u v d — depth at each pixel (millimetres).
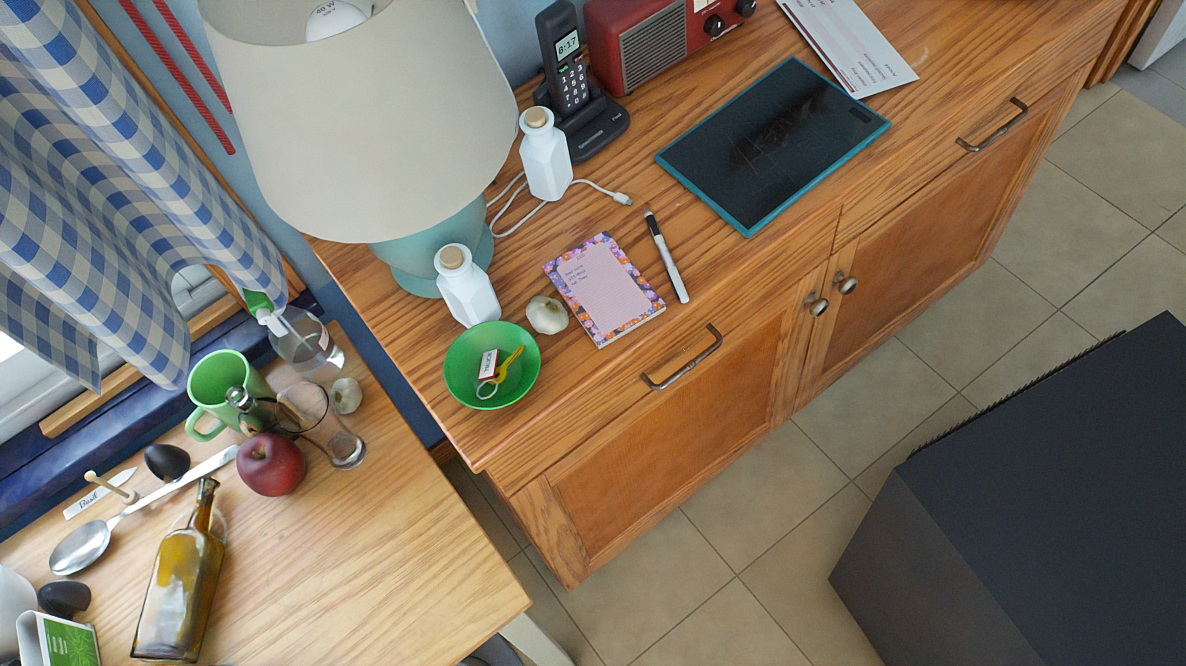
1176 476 1012
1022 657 982
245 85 684
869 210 1149
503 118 811
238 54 659
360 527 1067
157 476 1122
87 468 1135
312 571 1048
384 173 736
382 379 1497
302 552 1061
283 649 1007
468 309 937
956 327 1843
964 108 1061
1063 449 1045
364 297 1038
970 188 1391
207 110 898
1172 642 930
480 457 918
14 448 1137
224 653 1014
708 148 1064
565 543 1352
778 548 1671
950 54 1098
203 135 949
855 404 1791
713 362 1190
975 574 991
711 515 1719
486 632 985
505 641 1652
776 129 1064
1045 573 980
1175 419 1044
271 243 1031
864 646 1566
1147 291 1824
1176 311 1794
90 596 1068
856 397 1798
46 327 933
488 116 784
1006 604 970
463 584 1015
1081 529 998
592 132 1094
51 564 1087
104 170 901
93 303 828
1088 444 1043
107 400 1151
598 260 1008
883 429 1757
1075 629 948
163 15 802
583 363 955
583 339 970
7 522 1114
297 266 1178
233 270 941
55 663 942
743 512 1714
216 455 1138
